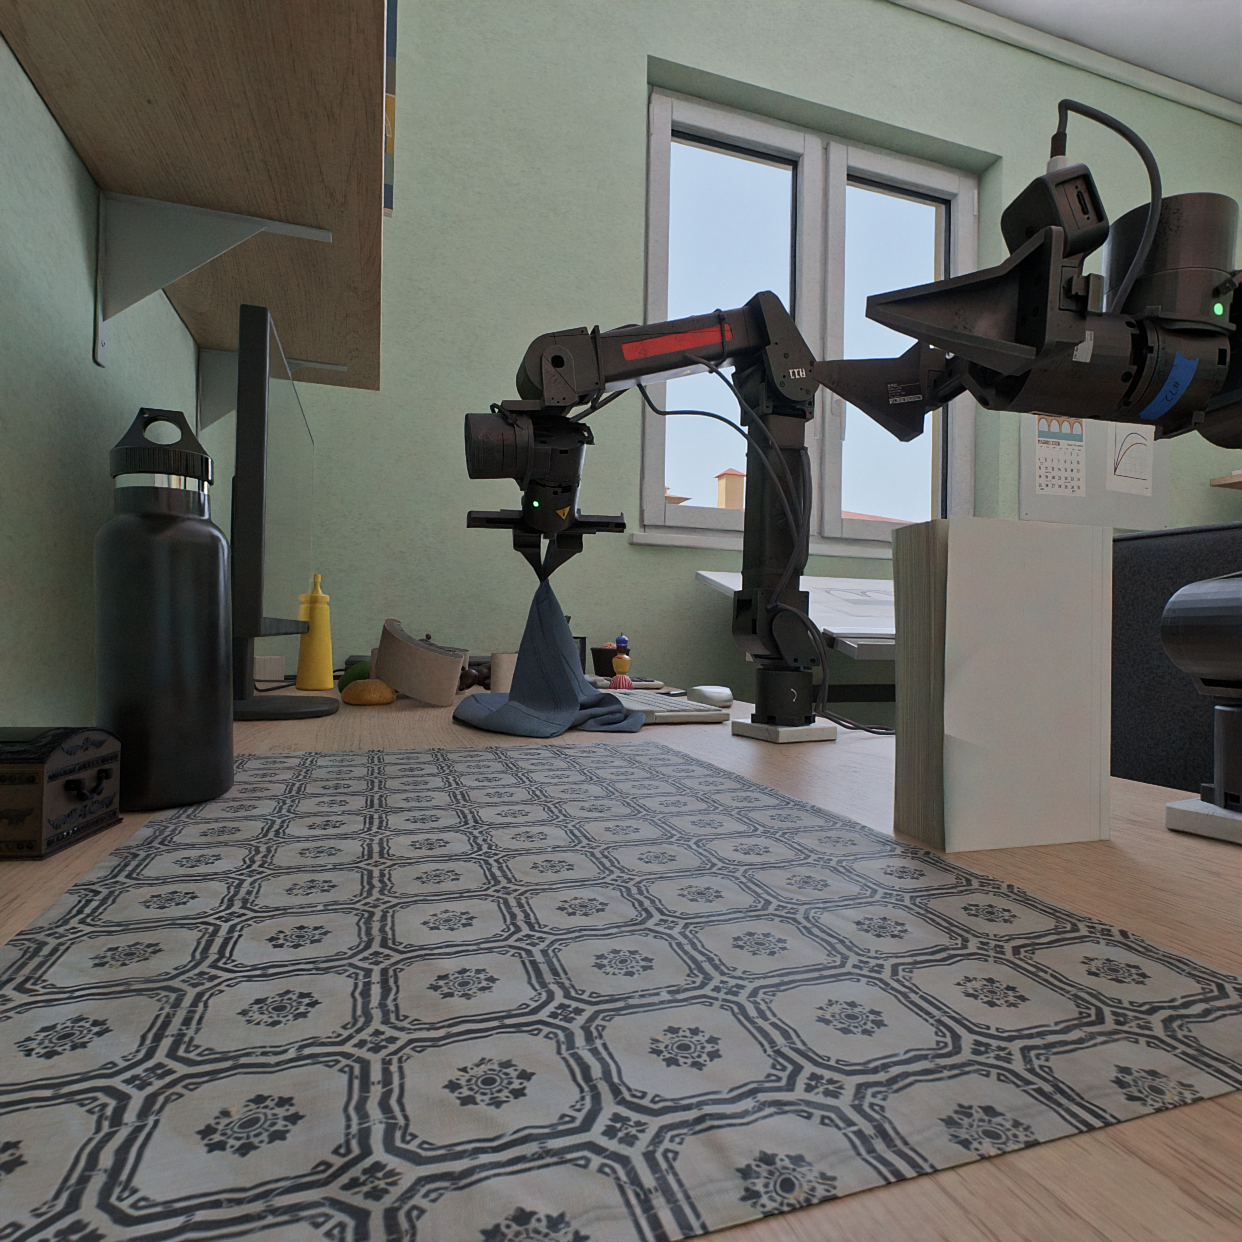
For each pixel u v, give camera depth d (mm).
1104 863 367
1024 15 2295
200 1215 137
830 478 2200
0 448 623
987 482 2357
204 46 615
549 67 1857
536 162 1845
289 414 886
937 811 389
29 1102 169
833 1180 149
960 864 359
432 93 1764
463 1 1789
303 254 956
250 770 560
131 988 222
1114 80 2484
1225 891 329
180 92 669
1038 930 279
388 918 279
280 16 584
